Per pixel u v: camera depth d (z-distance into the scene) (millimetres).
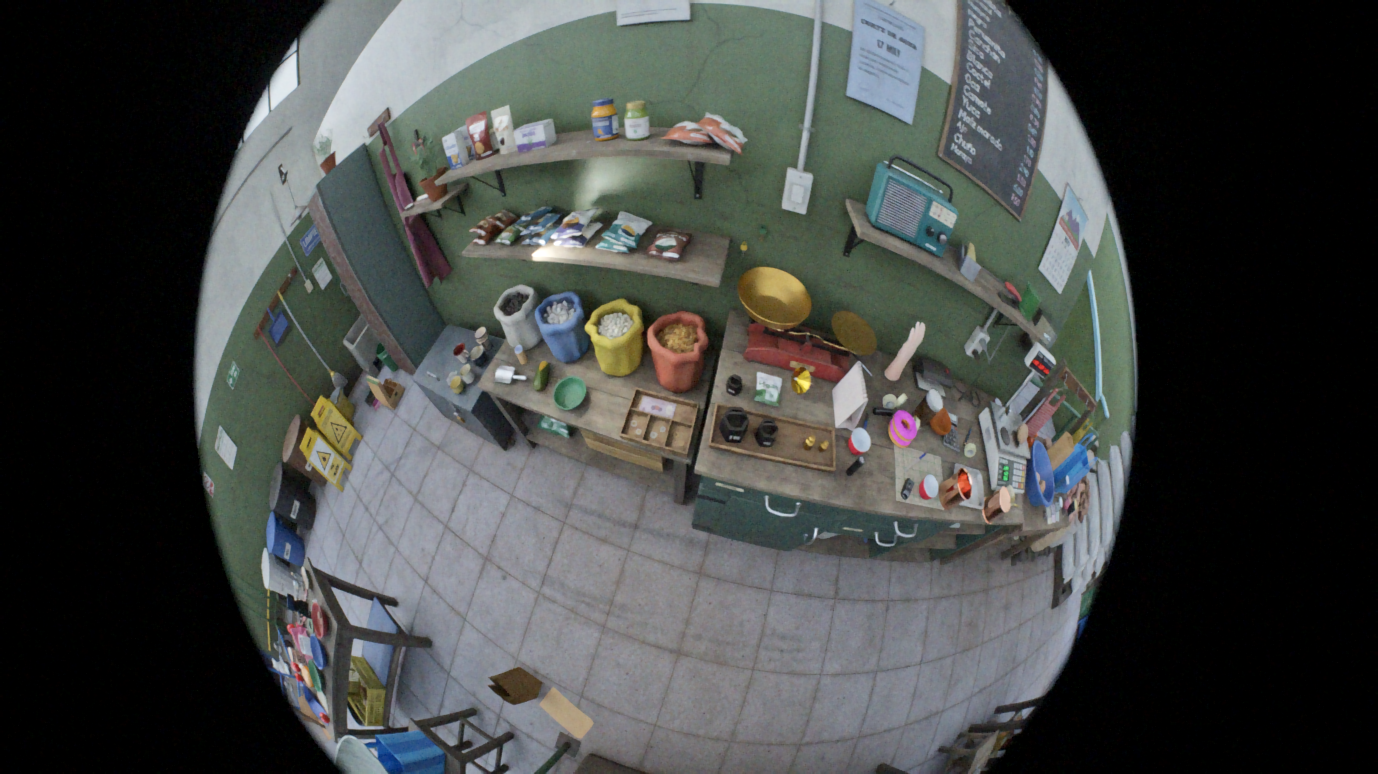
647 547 1475
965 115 318
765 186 789
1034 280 437
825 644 1096
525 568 1390
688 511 1577
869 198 609
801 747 760
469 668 1004
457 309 1851
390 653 741
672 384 1196
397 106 703
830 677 980
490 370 1353
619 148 619
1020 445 588
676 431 1151
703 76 601
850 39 375
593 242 960
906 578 1192
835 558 1354
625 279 1238
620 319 1236
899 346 984
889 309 900
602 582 1371
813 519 912
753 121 658
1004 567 929
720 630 1217
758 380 967
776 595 1290
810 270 935
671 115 712
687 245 924
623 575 1393
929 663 818
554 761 641
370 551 1267
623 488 1659
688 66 588
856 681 925
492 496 1615
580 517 1566
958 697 529
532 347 1411
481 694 925
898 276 799
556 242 936
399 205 1097
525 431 1675
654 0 443
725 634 1203
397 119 762
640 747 855
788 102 582
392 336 1568
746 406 926
